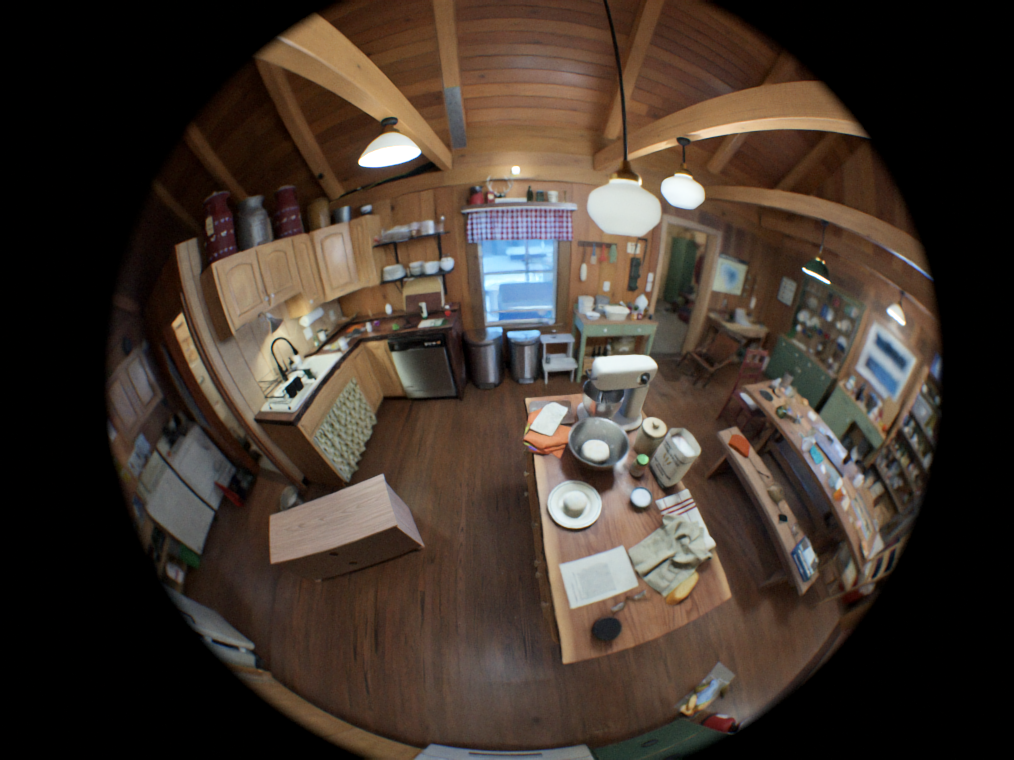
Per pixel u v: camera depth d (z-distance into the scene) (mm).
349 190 1715
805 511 970
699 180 1805
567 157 1774
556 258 2521
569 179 1907
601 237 2342
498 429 2354
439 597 1050
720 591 401
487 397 2758
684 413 2402
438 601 1023
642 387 1036
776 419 1213
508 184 1948
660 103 1022
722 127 399
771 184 1399
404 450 2103
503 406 2630
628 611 451
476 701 404
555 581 576
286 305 1489
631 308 2634
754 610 537
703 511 1426
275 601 528
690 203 869
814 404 1749
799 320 2090
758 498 1025
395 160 786
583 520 748
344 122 892
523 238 2244
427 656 657
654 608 437
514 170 1726
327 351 1915
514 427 2374
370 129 1099
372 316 2507
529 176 1875
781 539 685
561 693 466
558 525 751
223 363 794
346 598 863
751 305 2886
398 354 2251
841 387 1214
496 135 1585
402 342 2173
